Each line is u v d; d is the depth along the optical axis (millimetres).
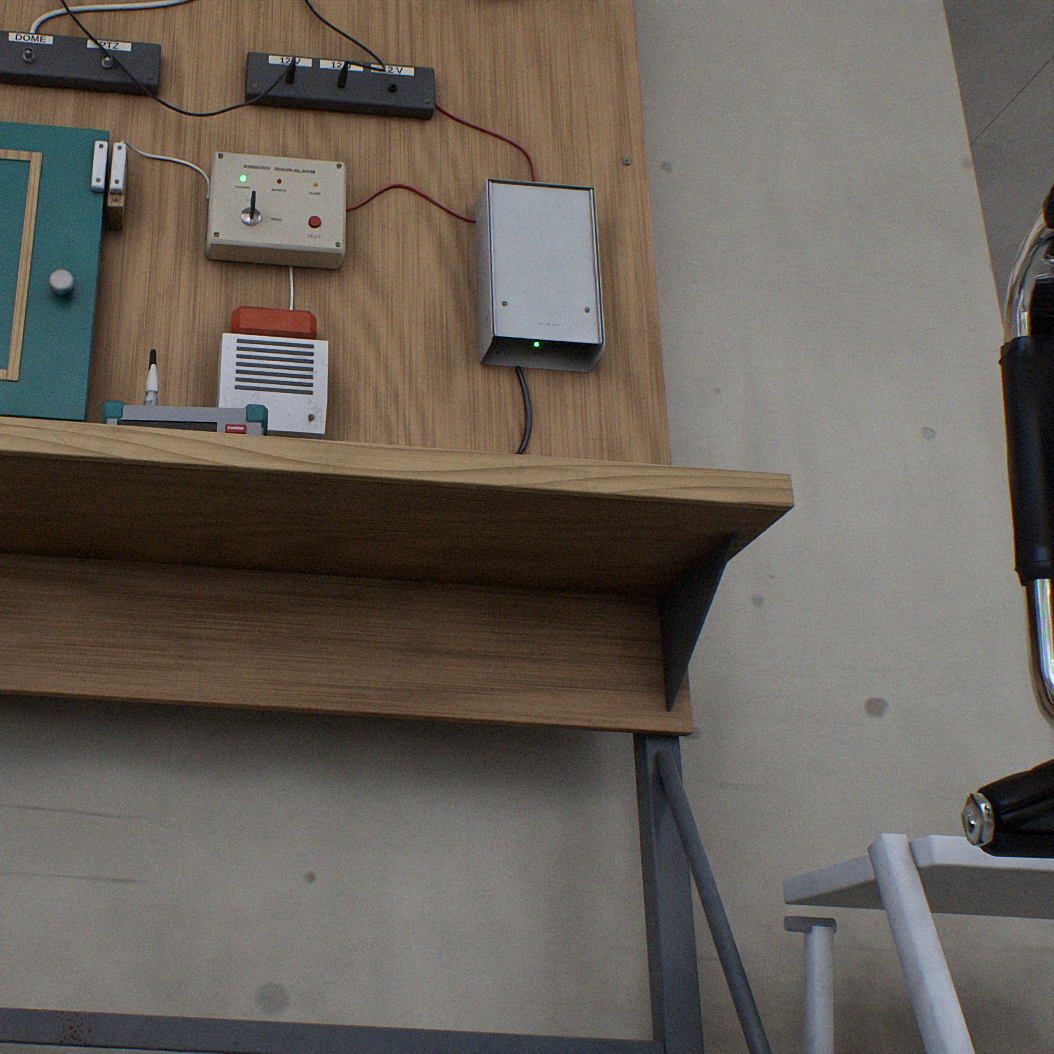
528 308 1515
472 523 1290
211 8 1692
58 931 1415
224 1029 1289
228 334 1468
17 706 1496
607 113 1679
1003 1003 1459
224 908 1436
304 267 1569
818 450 1681
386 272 1575
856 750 1548
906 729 1561
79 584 1414
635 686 1418
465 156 1640
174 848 1454
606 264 1600
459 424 1512
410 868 1464
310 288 1560
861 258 1787
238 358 1459
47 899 1426
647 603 1452
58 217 1514
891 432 1698
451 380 1531
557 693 1409
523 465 1218
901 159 1849
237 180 1557
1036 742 1567
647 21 1903
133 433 1202
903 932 1093
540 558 1365
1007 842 766
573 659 1424
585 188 1577
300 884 1450
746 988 1201
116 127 1619
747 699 1560
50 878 1434
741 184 1815
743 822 1509
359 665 1405
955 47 3429
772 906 1478
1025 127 3691
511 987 1428
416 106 1635
